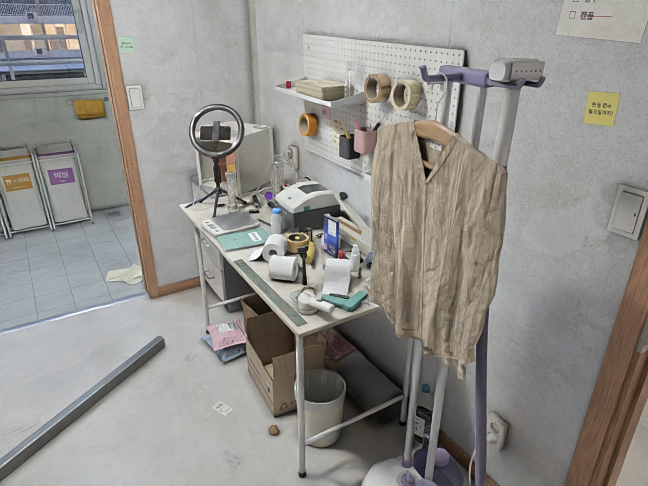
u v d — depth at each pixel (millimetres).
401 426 2142
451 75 1078
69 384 2373
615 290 1264
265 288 1741
